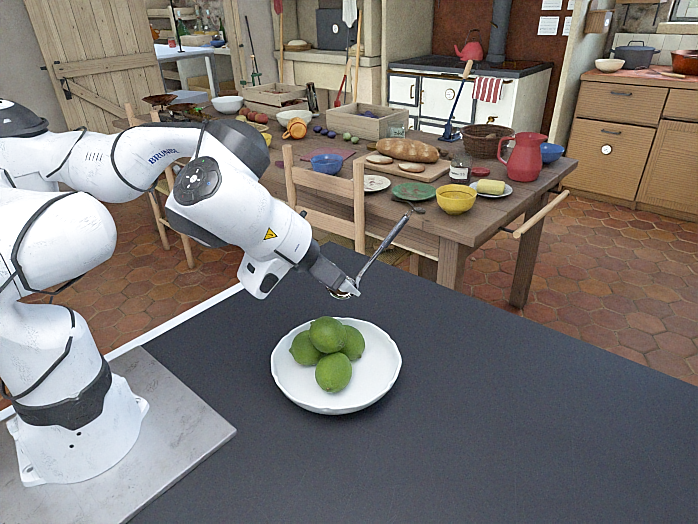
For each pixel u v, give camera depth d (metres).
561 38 3.607
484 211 1.495
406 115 2.321
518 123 3.567
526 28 3.749
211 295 2.461
